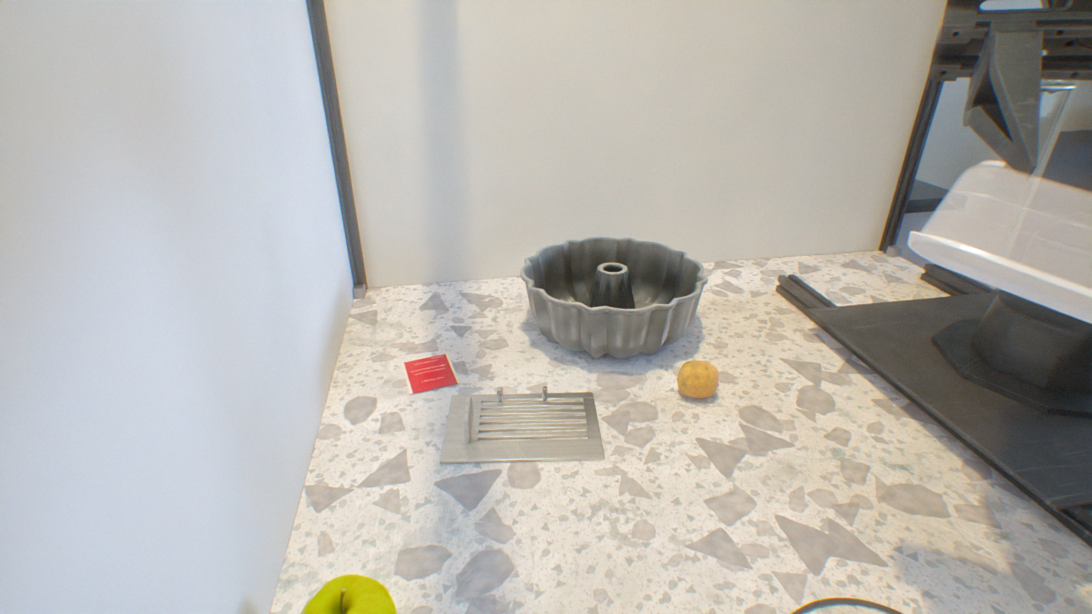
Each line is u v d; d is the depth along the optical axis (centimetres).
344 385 71.8
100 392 25.9
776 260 108.0
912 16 92.4
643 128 93.1
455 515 53.2
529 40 83.9
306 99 70.9
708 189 100.1
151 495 29.3
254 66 51.5
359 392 70.5
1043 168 197.2
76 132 25.7
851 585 46.5
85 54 26.8
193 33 39.0
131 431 28.0
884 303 84.0
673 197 99.7
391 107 84.7
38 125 23.3
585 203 97.2
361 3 77.8
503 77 85.6
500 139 89.8
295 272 59.9
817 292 88.7
